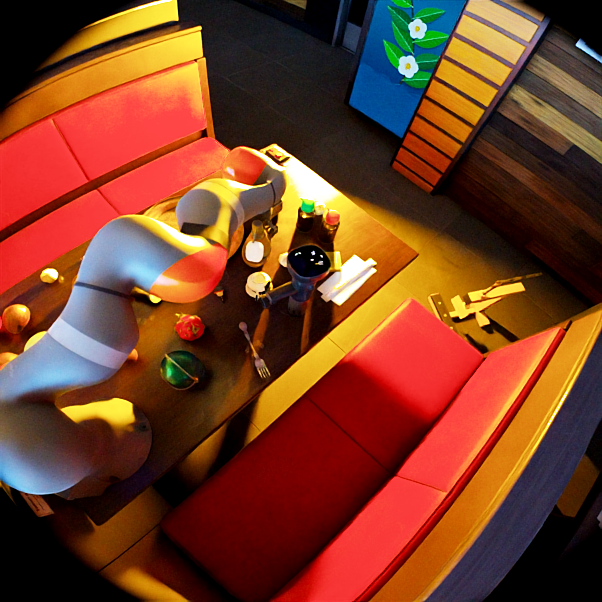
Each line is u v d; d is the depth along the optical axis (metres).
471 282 2.125
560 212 1.922
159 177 1.548
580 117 1.489
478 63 1.573
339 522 1.035
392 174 2.464
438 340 1.391
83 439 0.515
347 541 0.832
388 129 2.540
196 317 0.935
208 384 0.908
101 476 0.703
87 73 1.034
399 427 1.206
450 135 2.000
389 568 0.629
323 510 1.042
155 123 1.399
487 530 0.554
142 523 0.933
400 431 1.200
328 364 1.735
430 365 1.335
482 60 1.548
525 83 1.563
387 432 1.192
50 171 1.198
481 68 1.582
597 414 0.694
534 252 2.246
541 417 0.716
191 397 0.885
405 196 2.379
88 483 0.669
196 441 0.837
